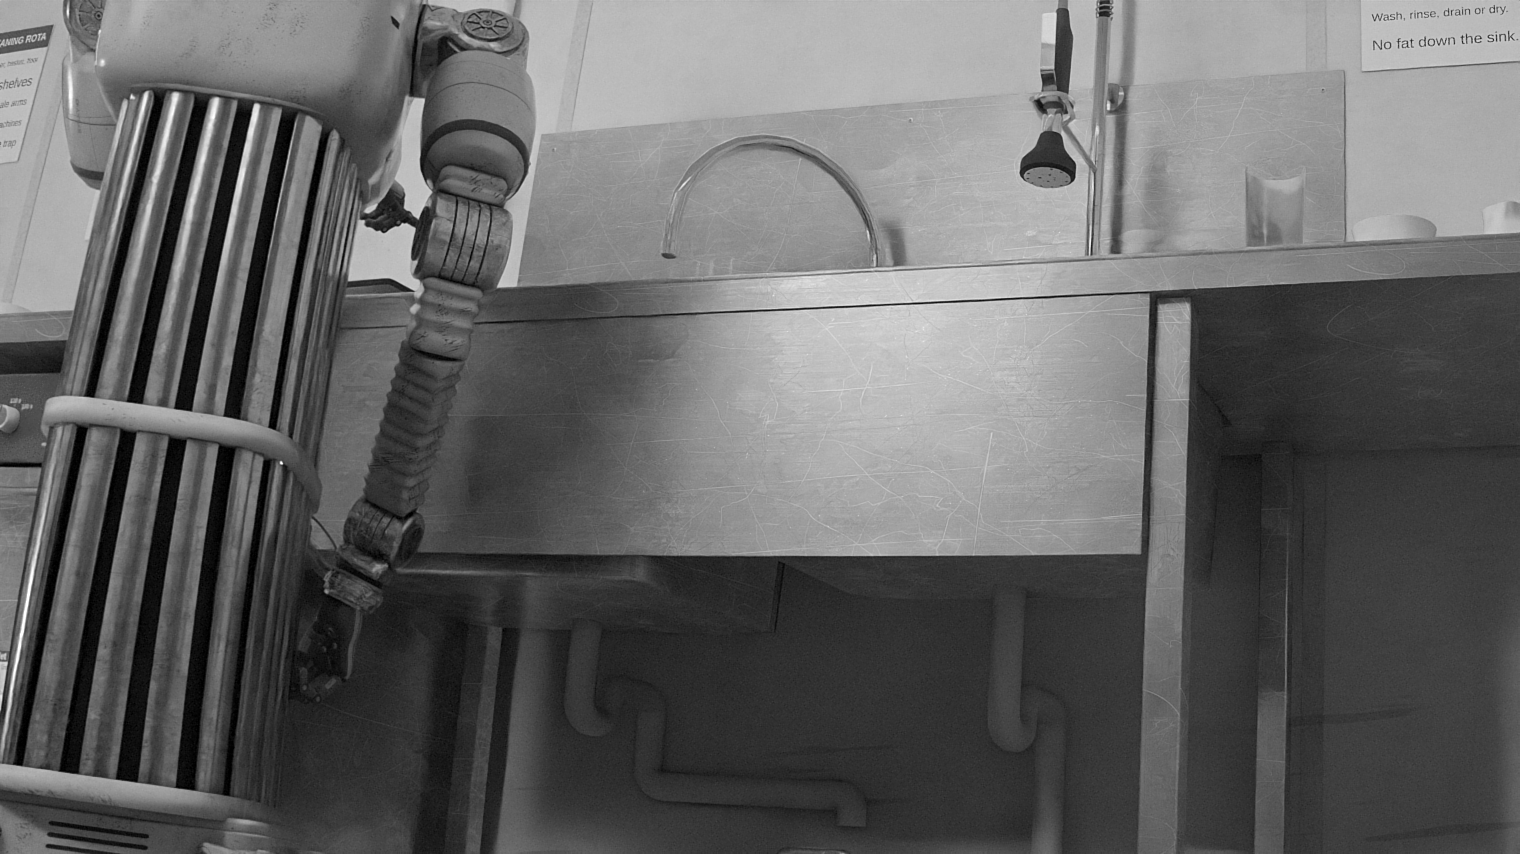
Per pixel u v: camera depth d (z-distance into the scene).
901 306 1.907
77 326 1.537
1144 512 1.920
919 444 1.848
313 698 1.781
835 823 2.396
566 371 1.970
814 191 2.743
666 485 1.894
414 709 2.437
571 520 1.904
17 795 1.397
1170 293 1.854
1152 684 1.728
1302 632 2.355
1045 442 1.820
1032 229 2.641
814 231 2.719
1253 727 2.326
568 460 1.930
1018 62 2.748
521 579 2.037
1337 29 2.651
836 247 2.701
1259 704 2.265
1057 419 1.825
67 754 1.409
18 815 1.389
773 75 2.838
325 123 1.683
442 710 2.502
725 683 2.501
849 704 2.452
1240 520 2.427
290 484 1.621
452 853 2.422
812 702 2.464
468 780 2.456
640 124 2.863
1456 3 2.621
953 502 1.818
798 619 2.511
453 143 1.836
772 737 2.458
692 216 2.776
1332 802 2.270
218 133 1.619
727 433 1.900
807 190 2.747
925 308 1.900
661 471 1.901
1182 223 2.593
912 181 2.712
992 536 1.797
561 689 2.551
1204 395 2.181
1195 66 2.680
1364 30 2.638
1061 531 1.783
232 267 1.586
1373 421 2.287
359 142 1.734
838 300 1.921
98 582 1.471
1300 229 2.551
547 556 2.016
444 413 1.843
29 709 1.420
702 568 2.151
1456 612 2.322
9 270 3.089
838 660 2.478
